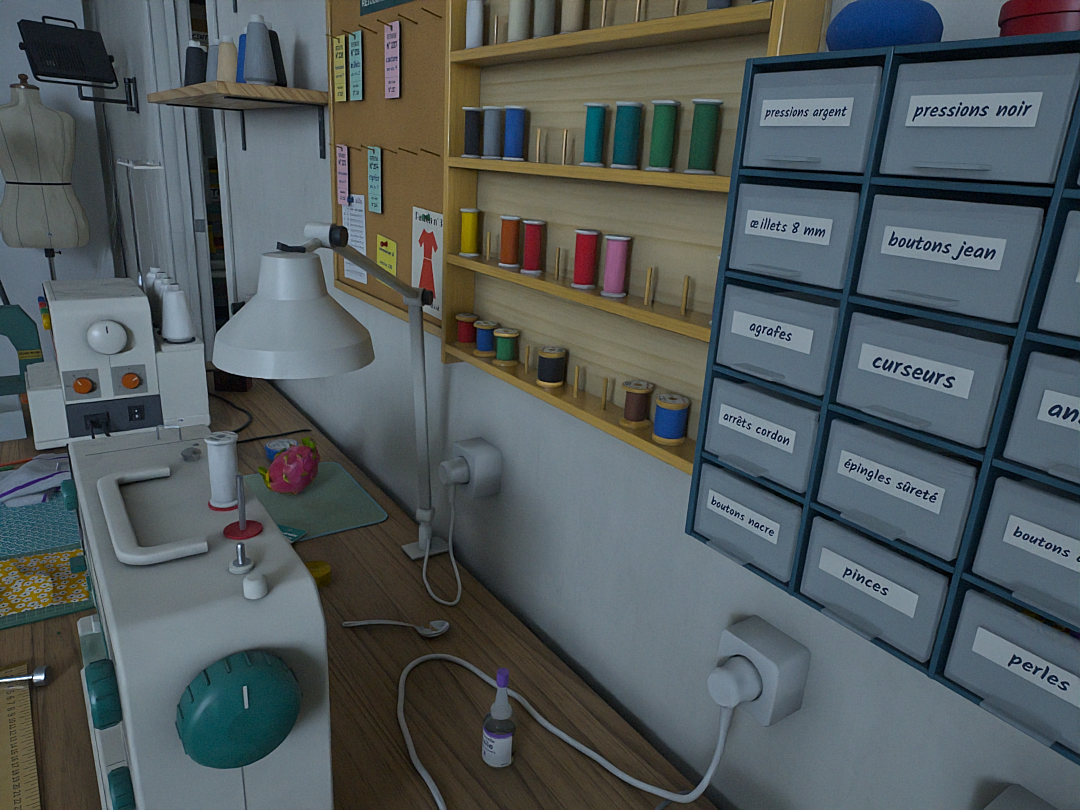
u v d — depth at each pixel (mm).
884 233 384
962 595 384
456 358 1008
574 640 924
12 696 792
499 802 705
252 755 468
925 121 360
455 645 927
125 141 3594
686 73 643
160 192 2969
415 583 1054
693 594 736
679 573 749
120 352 1424
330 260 1461
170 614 466
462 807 697
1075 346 321
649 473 766
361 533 1181
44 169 3409
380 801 698
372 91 1167
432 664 890
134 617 460
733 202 462
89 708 751
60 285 1491
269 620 489
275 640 487
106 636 529
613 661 862
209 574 510
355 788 711
